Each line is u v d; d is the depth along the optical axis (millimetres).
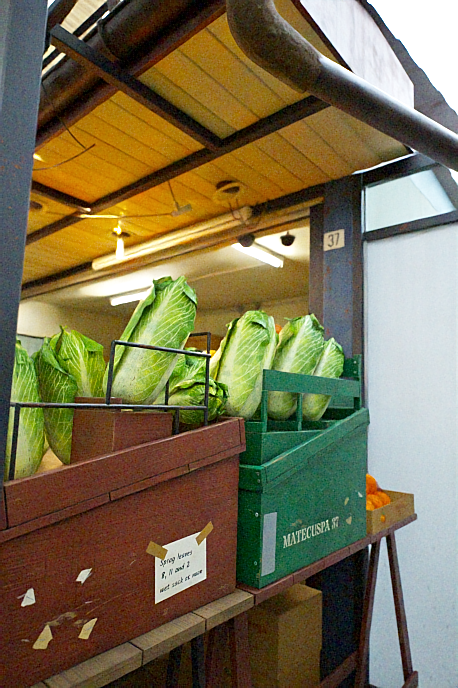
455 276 1759
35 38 601
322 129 1754
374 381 1926
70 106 1772
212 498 906
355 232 2037
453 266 1768
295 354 1205
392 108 1238
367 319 1968
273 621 1611
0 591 589
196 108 1654
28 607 616
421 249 1859
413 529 1751
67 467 662
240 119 1711
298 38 1091
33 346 5961
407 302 1872
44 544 638
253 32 1051
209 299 5482
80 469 676
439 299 1788
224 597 914
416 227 1862
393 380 1872
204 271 4316
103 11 1848
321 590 1974
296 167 2042
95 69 1403
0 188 554
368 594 1724
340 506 1258
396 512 1561
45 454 1041
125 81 1468
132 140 1872
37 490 624
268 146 1883
